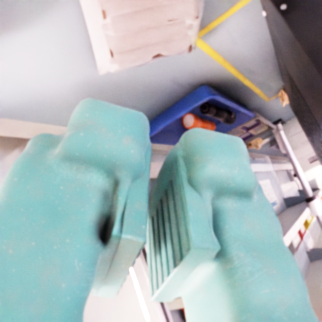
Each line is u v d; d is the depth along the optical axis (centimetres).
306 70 28.3
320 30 24.4
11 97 33.2
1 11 22.2
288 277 7.0
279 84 63.5
